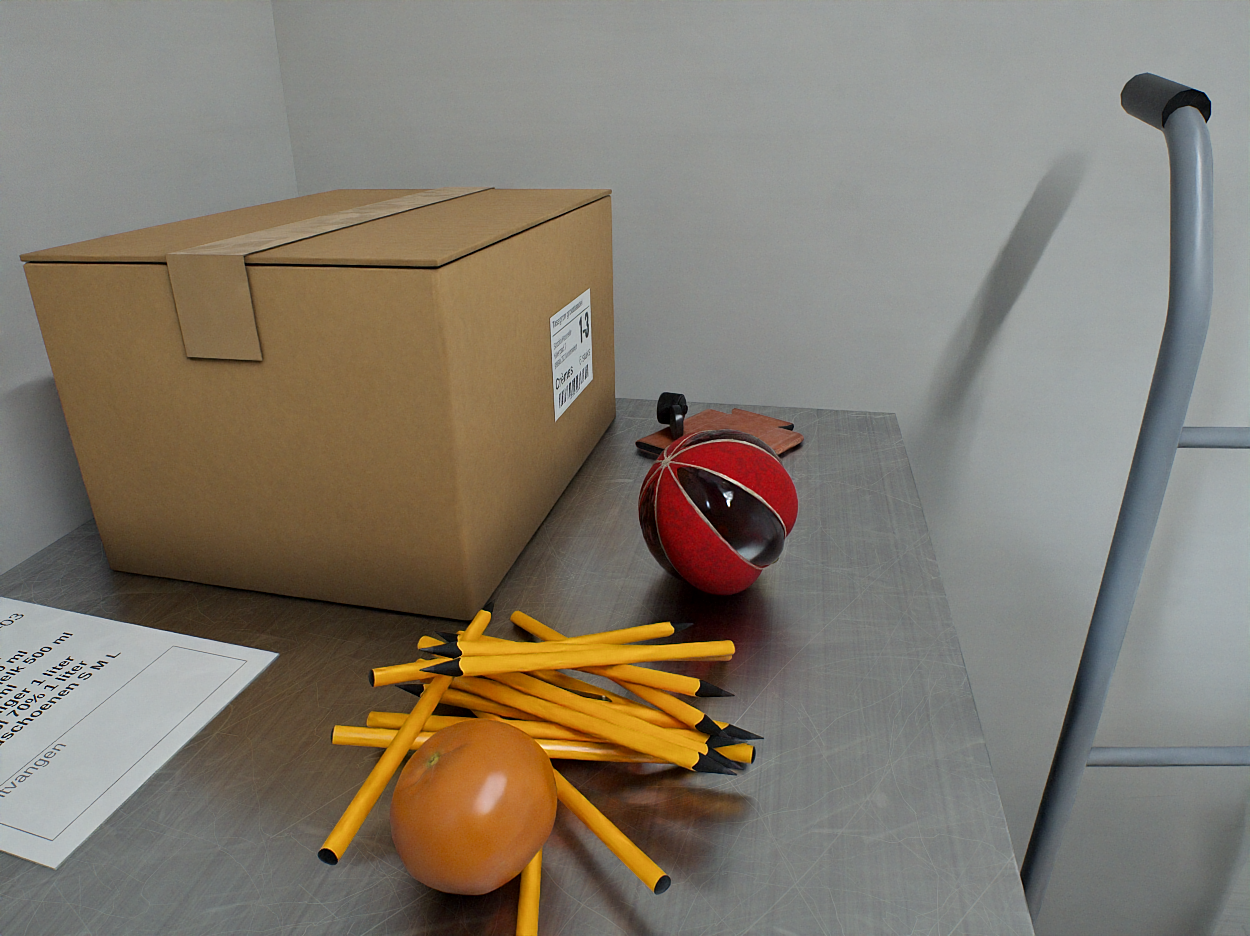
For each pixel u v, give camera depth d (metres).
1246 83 0.644
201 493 0.481
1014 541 0.842
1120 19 0.646
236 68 0.737
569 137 0.773
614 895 0.305
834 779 0.357
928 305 0.767
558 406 0.593
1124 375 0.755
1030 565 0.849
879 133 0.718
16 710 0.400
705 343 0.825
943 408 0.803
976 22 0.669
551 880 0.312
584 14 0.727
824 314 0.790
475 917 0.297
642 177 0.774
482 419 0.460
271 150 0.798
